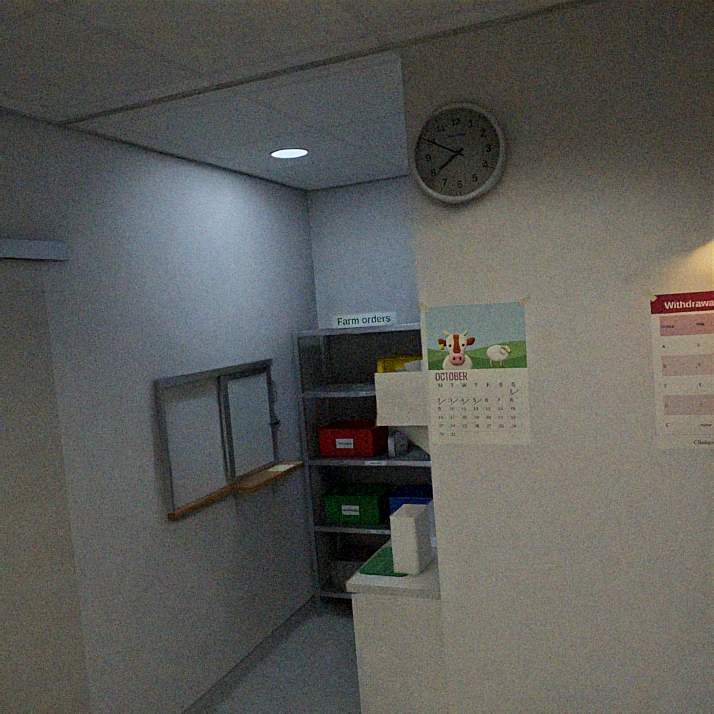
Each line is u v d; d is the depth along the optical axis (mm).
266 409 3901
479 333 2114
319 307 4578
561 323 2022
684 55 1840
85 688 2580
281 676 3617
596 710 2088
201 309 3426
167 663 3075
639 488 1983
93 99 2405
